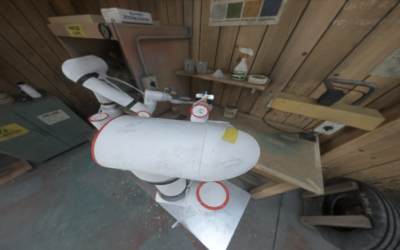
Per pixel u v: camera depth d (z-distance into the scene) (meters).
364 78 0.654
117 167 0.171
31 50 1.371
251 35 0.763
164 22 0.976
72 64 0.546
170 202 0.417
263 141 0.885
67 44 0.973
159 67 0.872
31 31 1.311
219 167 0.145
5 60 1.277
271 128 1.008
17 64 1.345
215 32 0.847
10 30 1.216
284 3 0.610
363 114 0.451
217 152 0.144
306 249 0.957
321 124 0.756
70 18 0.717
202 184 0.463
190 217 0.527
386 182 0.984
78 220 1.080
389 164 0.883
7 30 1.204
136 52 0.695
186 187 0.402
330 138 0.963
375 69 0.612
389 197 0.757
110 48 1.208
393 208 0.696
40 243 0.960
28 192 1.259
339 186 0.946
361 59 0.614
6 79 1.338
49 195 1.239
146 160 0.152
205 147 0.146
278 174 0.680
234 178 1.416
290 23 0.648
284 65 0.786
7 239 0.975
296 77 0.799
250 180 1.206
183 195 0.410
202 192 0.440
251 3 0.665
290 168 0.710
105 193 1.263
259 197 1.144
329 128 0.729
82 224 1.058
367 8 0.513
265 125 1.040
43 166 1.500
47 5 1.308
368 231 0.686
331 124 0.728
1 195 1.232
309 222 1.003
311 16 0.599
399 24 0.503
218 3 0.732
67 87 1.766
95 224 1.059
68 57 1.624
